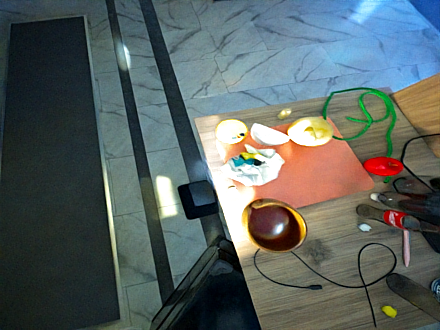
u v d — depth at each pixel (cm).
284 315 36.9
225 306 67.8
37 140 124.7
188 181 117.0
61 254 101.8
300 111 53.2
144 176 117.7
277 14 171.4
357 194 45.3
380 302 37.8
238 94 140.2
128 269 100.1
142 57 151.4
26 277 98.0
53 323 91.5
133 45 155.8
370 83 145.5
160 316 86.6
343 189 45.5
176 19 167.3
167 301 94.5
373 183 46.1
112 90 139.9
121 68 147.2
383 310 36.9
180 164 120.7
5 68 145.6
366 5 177.5
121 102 136.4
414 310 37.5
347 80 146.2
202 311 67.2
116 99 137.2
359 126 51.8
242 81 144.5
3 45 153.8
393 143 50.1
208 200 112.8
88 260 101.1
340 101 54.6
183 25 164.8
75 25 162.6
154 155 122.6
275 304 37.5
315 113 53.1
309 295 38.1
